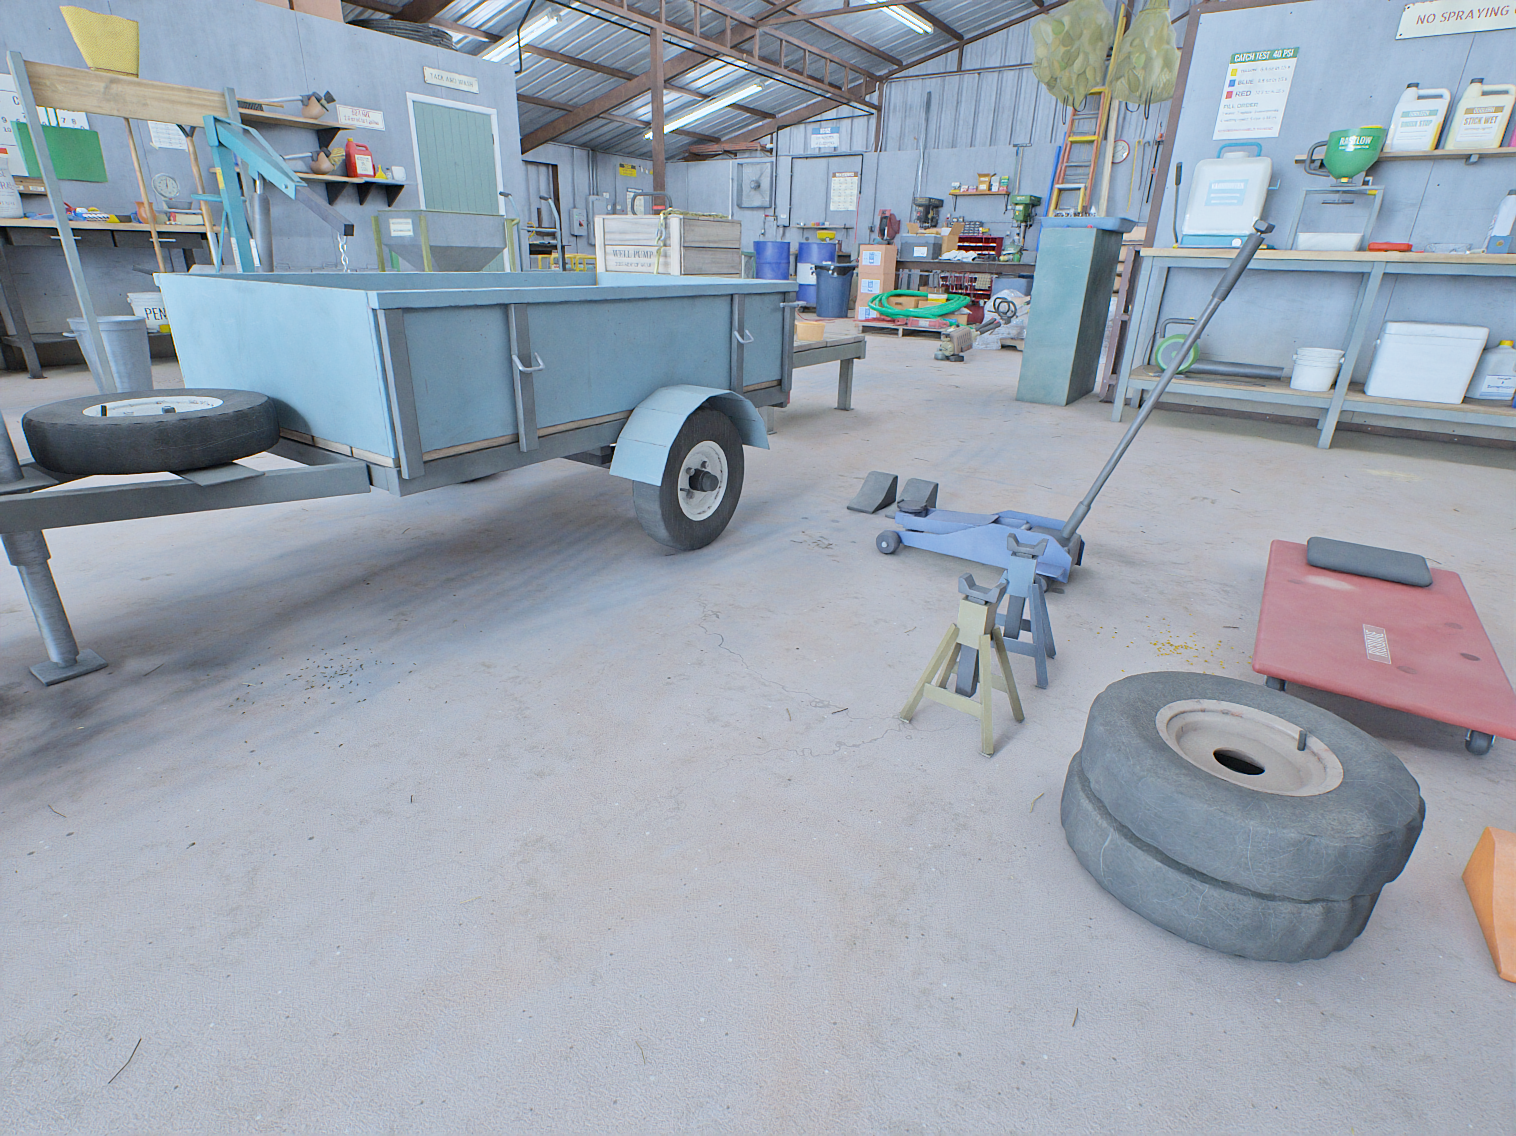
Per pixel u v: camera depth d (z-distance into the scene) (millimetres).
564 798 1231
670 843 1143
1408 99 3593
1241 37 3969
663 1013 888
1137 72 8918
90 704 1444
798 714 1473
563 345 1826
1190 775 974
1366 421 4144
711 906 1035
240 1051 834
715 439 2202
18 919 987
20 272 4909
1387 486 3138
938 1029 878
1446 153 3536
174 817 1168
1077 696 1559
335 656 1634
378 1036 854
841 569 2159
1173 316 4504
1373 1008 917
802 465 3214
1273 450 3703
